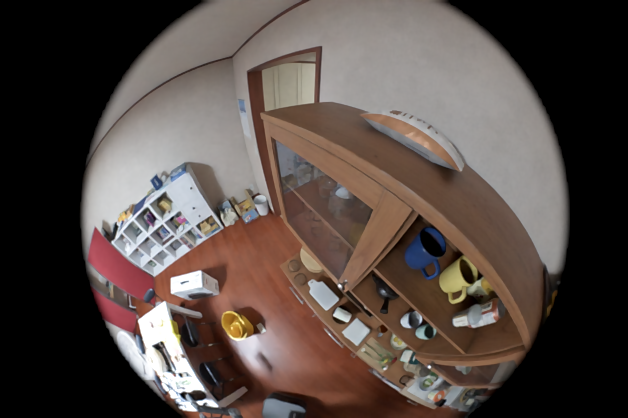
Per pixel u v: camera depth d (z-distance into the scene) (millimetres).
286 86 1402
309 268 963
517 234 117
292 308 1559
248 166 2180
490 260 93
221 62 827
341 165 227
